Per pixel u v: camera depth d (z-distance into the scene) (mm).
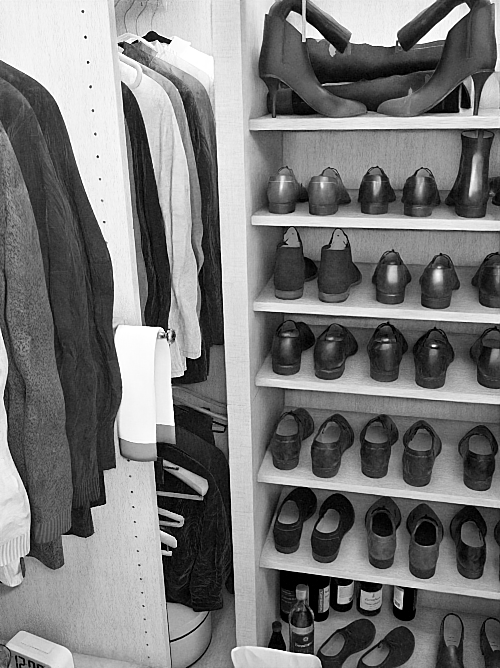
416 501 2122
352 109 1455
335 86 1561
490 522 2014
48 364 854
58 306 888
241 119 1407
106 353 1000
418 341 1788
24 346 807
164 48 1599
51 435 885
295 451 1782
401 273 1546
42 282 825
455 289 1636
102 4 899
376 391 1616
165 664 1314
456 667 2000
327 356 1631
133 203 1117
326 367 1642
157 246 1221
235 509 1767
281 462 1787
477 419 2020
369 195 1495
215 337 1604
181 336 1458
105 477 1183
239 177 1451
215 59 1376
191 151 1378
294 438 1779
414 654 2114
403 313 1533
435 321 1942
